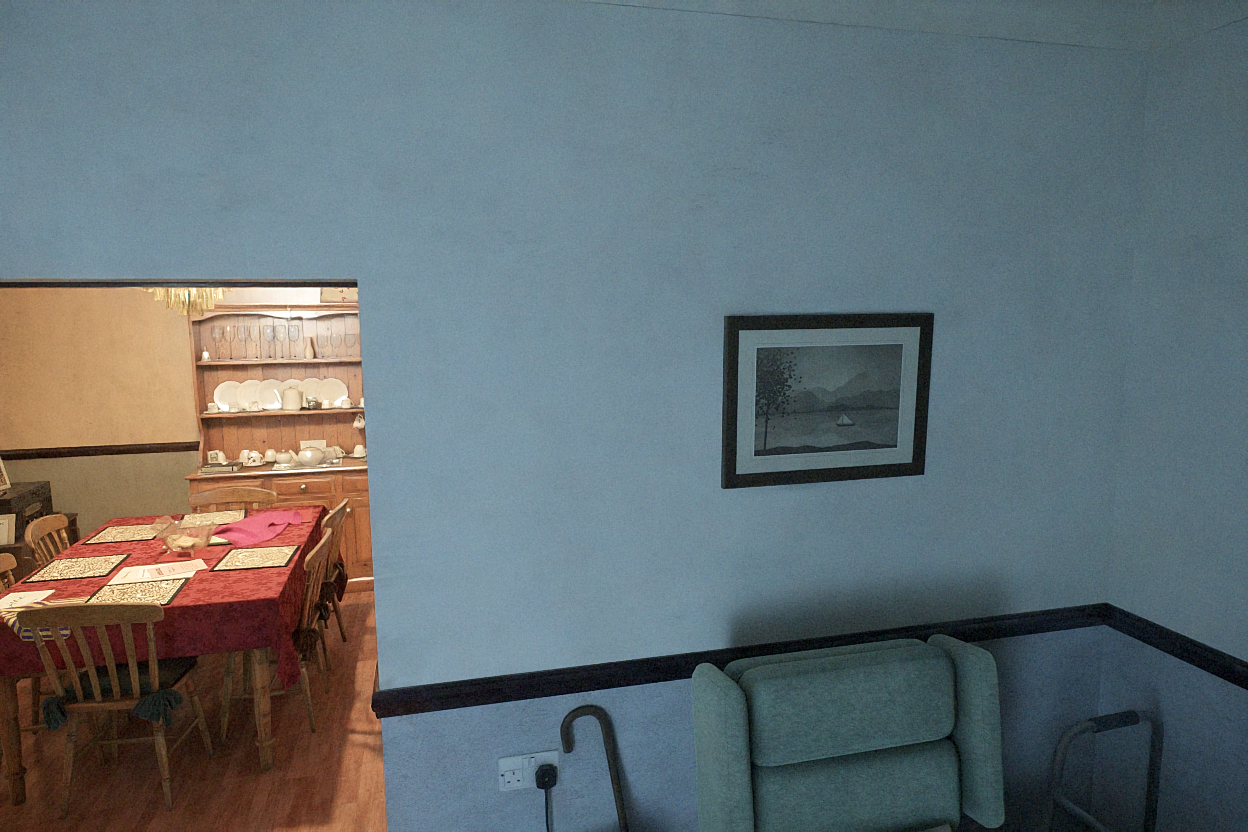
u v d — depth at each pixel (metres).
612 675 1.941
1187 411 2.050
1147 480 2.173
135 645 3.002
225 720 3.444
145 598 3.091
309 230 1.657
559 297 1.805
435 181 1.706
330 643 4.475
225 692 3.437
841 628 2.108
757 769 1.637
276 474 5.052
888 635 2.133
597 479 1.885
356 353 5.497
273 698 3.844
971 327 2.086
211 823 2.909
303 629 3.479
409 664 1.831
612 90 1.774
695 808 2.069
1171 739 2.135
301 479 5.112
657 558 1.950
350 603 5.084
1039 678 2.297
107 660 2.867
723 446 1.937
